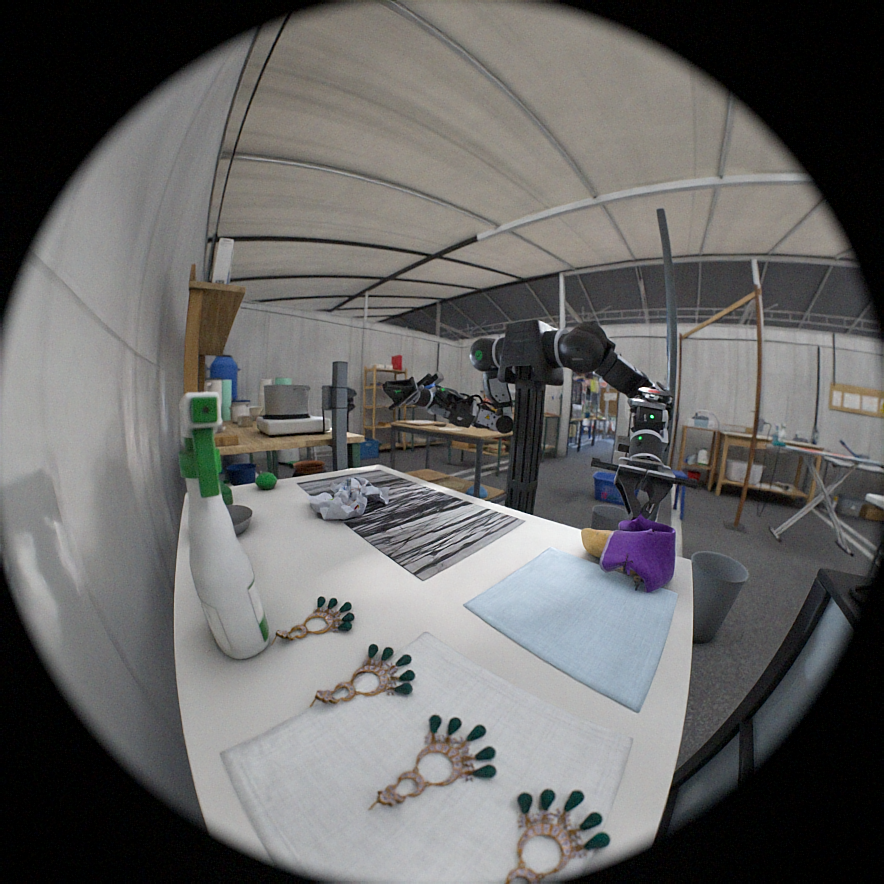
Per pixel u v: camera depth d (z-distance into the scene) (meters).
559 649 0.209
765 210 1.284
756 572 1.186
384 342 5.294
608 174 1.572
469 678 0.184
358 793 0.088
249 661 0.170
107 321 0.203
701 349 3.347
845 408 1.694
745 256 2.473
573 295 5.520
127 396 0.314
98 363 0.192
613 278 4.520
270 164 1.162
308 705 0.145
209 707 0.117
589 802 0.076
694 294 3.910
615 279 4.524
